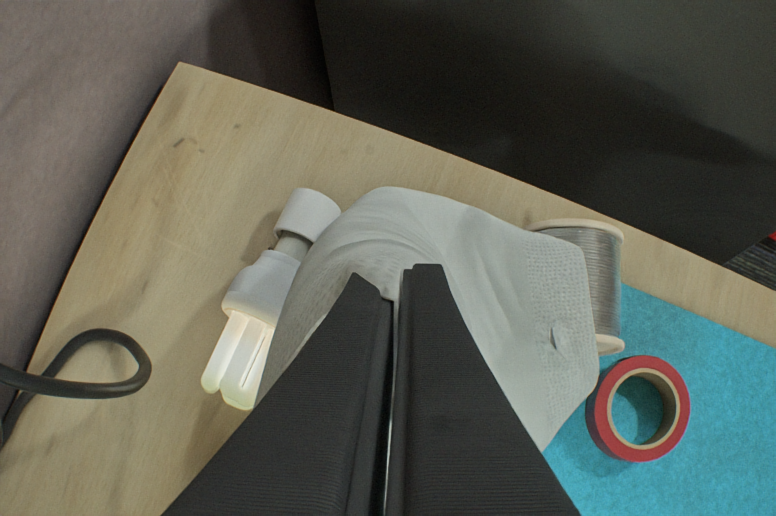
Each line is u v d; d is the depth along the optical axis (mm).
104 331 353
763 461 327
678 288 361
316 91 758
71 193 370
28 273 353
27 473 340
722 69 415
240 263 371
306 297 110
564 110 564
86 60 333
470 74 575
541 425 316
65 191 363
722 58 405
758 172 505
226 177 385
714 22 377
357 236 151
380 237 144
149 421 348
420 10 513
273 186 382
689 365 344
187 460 342
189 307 365
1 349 346
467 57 551
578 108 551
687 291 360
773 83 398
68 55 316
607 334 303
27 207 331
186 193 383
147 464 342
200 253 373
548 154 651
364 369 54
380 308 69
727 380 341
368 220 202
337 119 393
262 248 373
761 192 529
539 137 628
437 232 329
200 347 359
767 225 574
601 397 323
